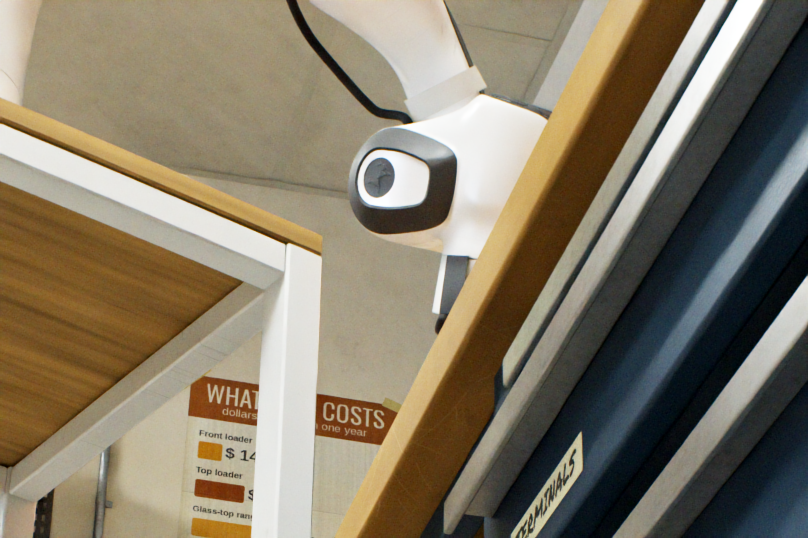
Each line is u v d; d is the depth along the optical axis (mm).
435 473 1428
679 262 919
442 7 1751
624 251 922
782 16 798
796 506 846
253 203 4384
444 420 1367
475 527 1428
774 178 817
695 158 882
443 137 1632
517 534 1118
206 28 3973
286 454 1212
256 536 1201
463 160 1616
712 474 920
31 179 1192
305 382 1242
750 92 841
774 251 831
